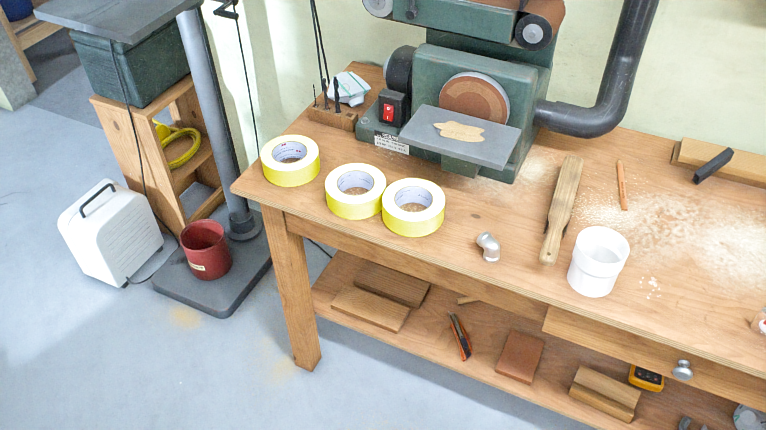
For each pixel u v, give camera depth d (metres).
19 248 2.306
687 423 1.504
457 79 1.209
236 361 1.945
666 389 1.587
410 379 1.893
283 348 1.978
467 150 1.166
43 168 2.642
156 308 2.098
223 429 1.782
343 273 1.879
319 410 1.822
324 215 1.284
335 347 1.979
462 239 1.230
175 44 1.941
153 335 2.019
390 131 1.409
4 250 2.299
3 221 2.410
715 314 1.093
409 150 1.409
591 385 1.578
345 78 1.586
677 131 1.502
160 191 2.154
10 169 2.639
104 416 1.815
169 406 1.836
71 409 1.832
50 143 2.768
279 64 1.953
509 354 1.645
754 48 1.300
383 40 1.712
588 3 1.393
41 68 3.233
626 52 1.293
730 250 1.202
